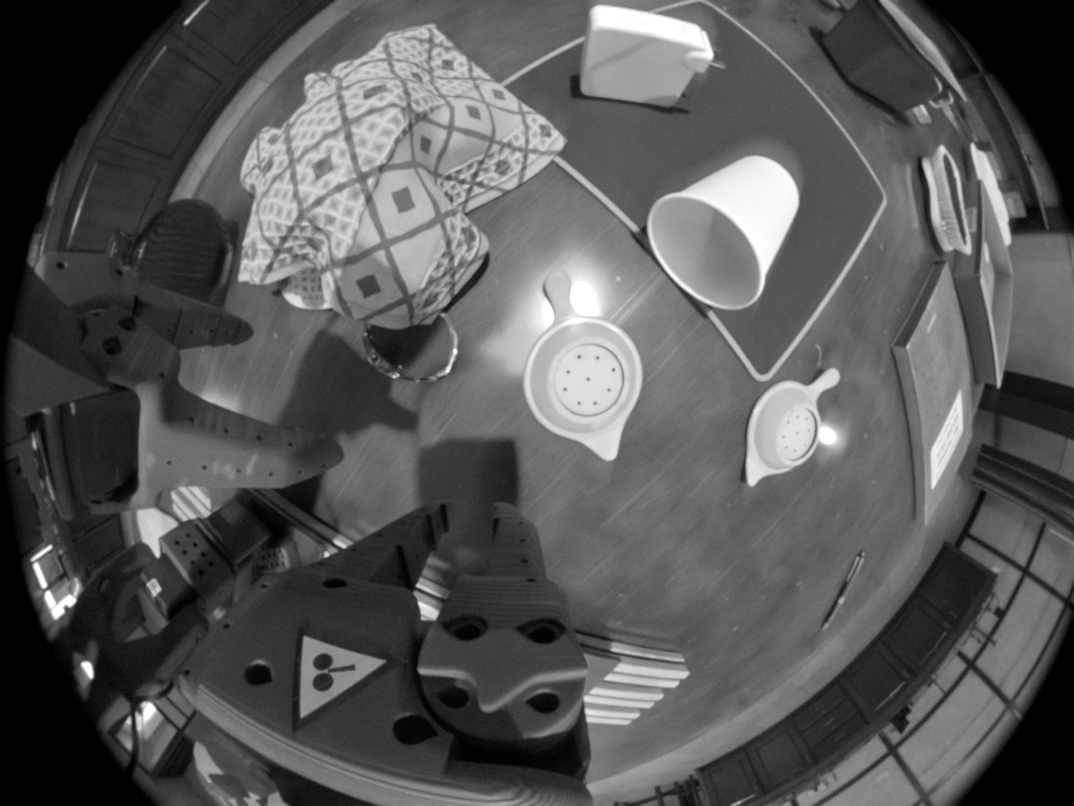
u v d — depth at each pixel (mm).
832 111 157
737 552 253
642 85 143
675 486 234
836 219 186
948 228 152
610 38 101
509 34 144
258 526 156
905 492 263
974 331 201
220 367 193
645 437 224
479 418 215
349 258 116
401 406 211
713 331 209
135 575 55
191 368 189
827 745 1199
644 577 252
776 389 216
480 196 177
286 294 183
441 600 235
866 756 913
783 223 135
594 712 261
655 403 219
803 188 181
